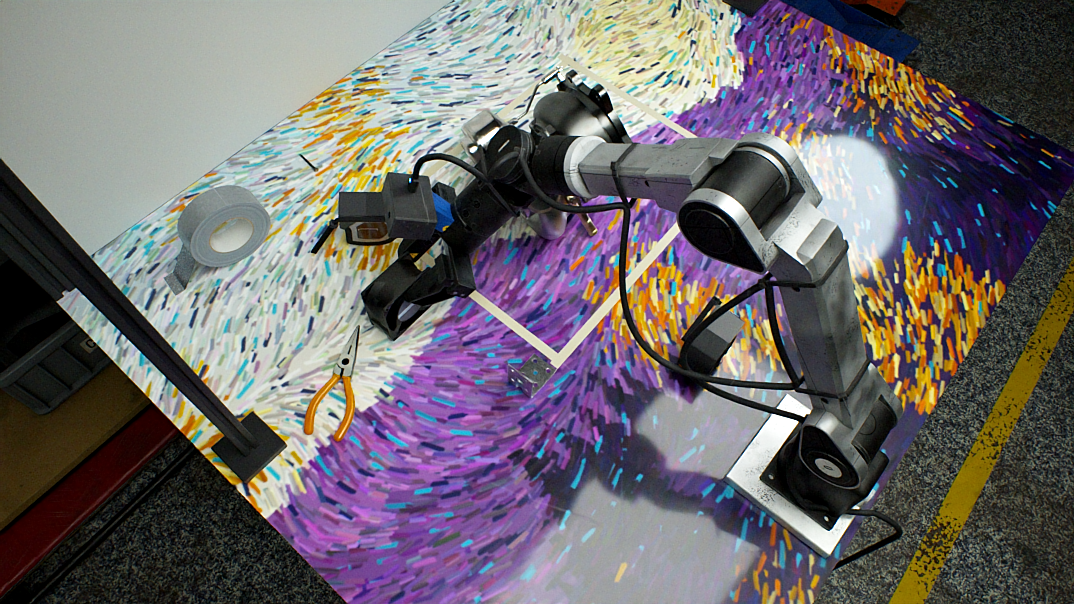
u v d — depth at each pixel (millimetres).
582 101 911
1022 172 1069
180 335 908
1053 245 2096
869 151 1083
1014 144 1096
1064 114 2358
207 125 987
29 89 776
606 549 790
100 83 834
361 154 1060
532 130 741
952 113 1126
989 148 1091
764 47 1191
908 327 935
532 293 949
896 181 1055
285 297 938
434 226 764
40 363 1360
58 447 1412
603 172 653
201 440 841
